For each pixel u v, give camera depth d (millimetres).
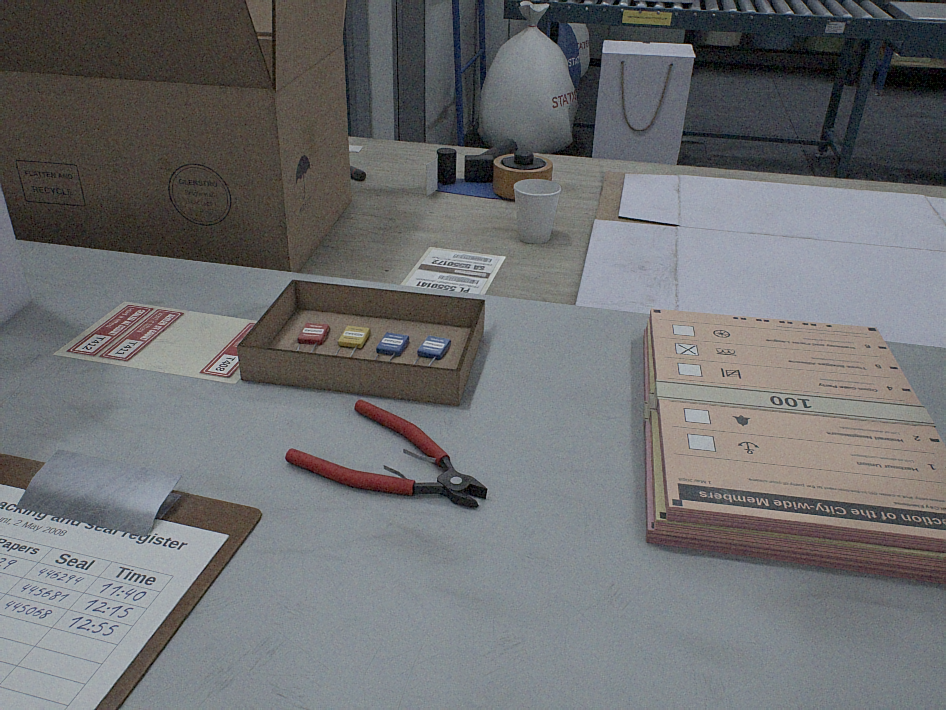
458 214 1351
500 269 1175
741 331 793
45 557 565
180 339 825
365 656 507
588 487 647
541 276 1159
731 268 1177
